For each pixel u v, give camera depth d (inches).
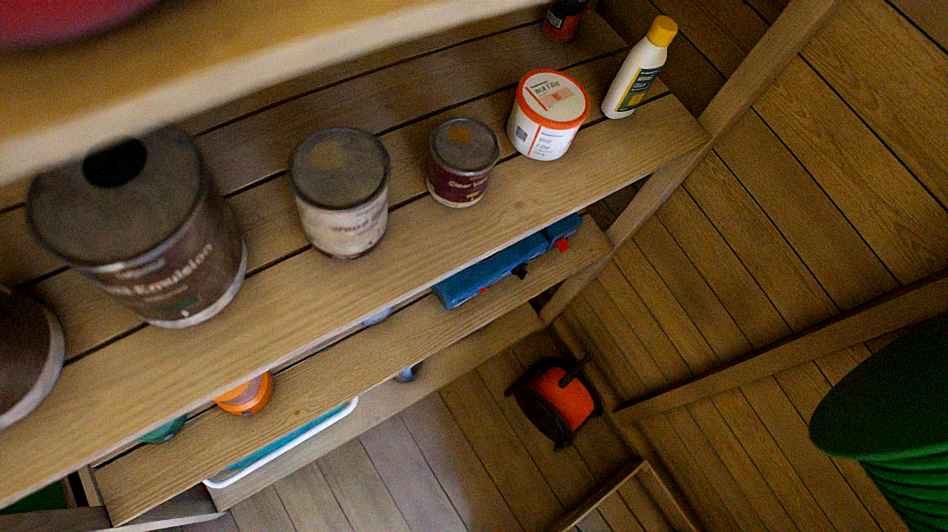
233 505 52.58
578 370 52.79
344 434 54.47
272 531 52.27
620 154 27.90
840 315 30.61
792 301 34.40
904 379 19.28
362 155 19.40
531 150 25.96
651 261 46.78
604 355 62.37
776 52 23.96
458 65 28.56
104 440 17.56
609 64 30.99
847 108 25.39
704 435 50.97
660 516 59.90
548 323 65.19
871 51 23.14
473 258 23.60
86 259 14.00
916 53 21.61
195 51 7.41
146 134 16.10
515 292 40.73
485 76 28.55
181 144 16.18
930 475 15.55
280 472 51.56
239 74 7.68
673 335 48.63
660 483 56.59
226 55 7.48
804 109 27.59
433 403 61.50
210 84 7.50
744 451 46.12
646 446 61.97
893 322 26.42
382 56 27.88
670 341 49.48
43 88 6.67
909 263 25.94
